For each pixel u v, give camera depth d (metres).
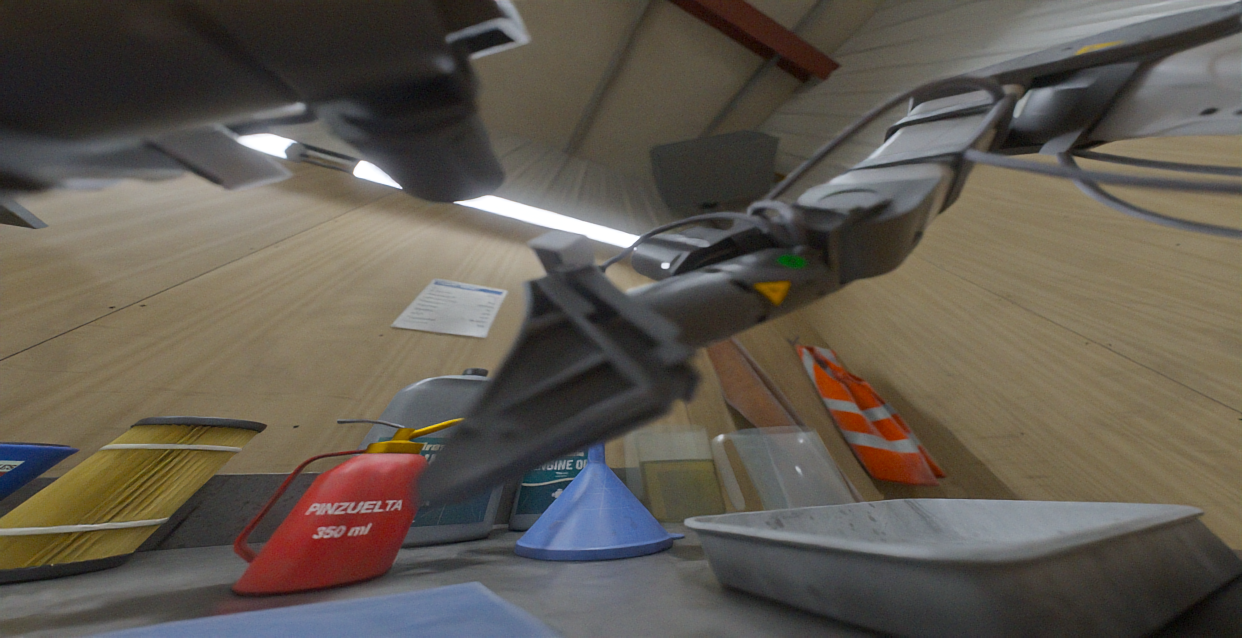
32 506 0.262
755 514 0.236
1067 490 0.844
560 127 3.378
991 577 0.105
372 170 1.126
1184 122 0.167
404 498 0.247
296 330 0.639
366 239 0.966
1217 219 0.844
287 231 0.871
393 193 1.276
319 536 0.209
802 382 1.188
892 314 1.410
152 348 0.523
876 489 0.854
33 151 0.066
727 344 1.125
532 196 1.913
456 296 0.894
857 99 2.293
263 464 0.452
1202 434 0.732
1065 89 0.198
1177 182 0.102
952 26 1.886
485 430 0.096
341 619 0.146
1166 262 0.879
